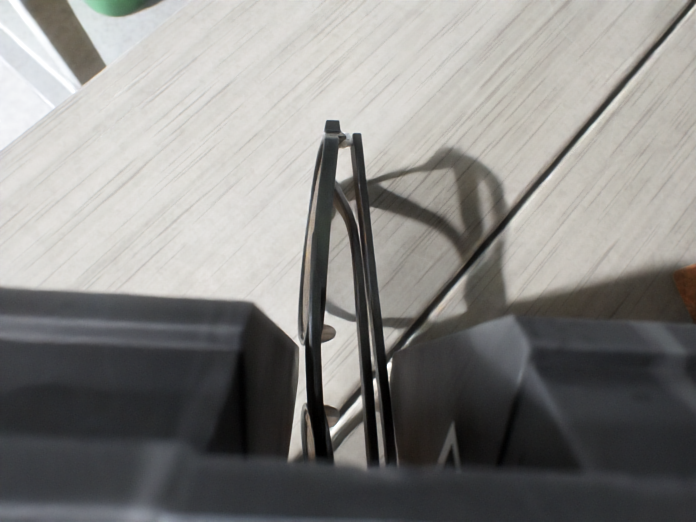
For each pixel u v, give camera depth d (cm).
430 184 18.8
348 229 14.7
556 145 19.7
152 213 17.6
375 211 18.3
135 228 17.4
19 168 17.5
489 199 18.9
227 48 19.4
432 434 8.2
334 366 16.9
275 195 18.1
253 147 18.5
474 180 19.0
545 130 19.8
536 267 18.4
